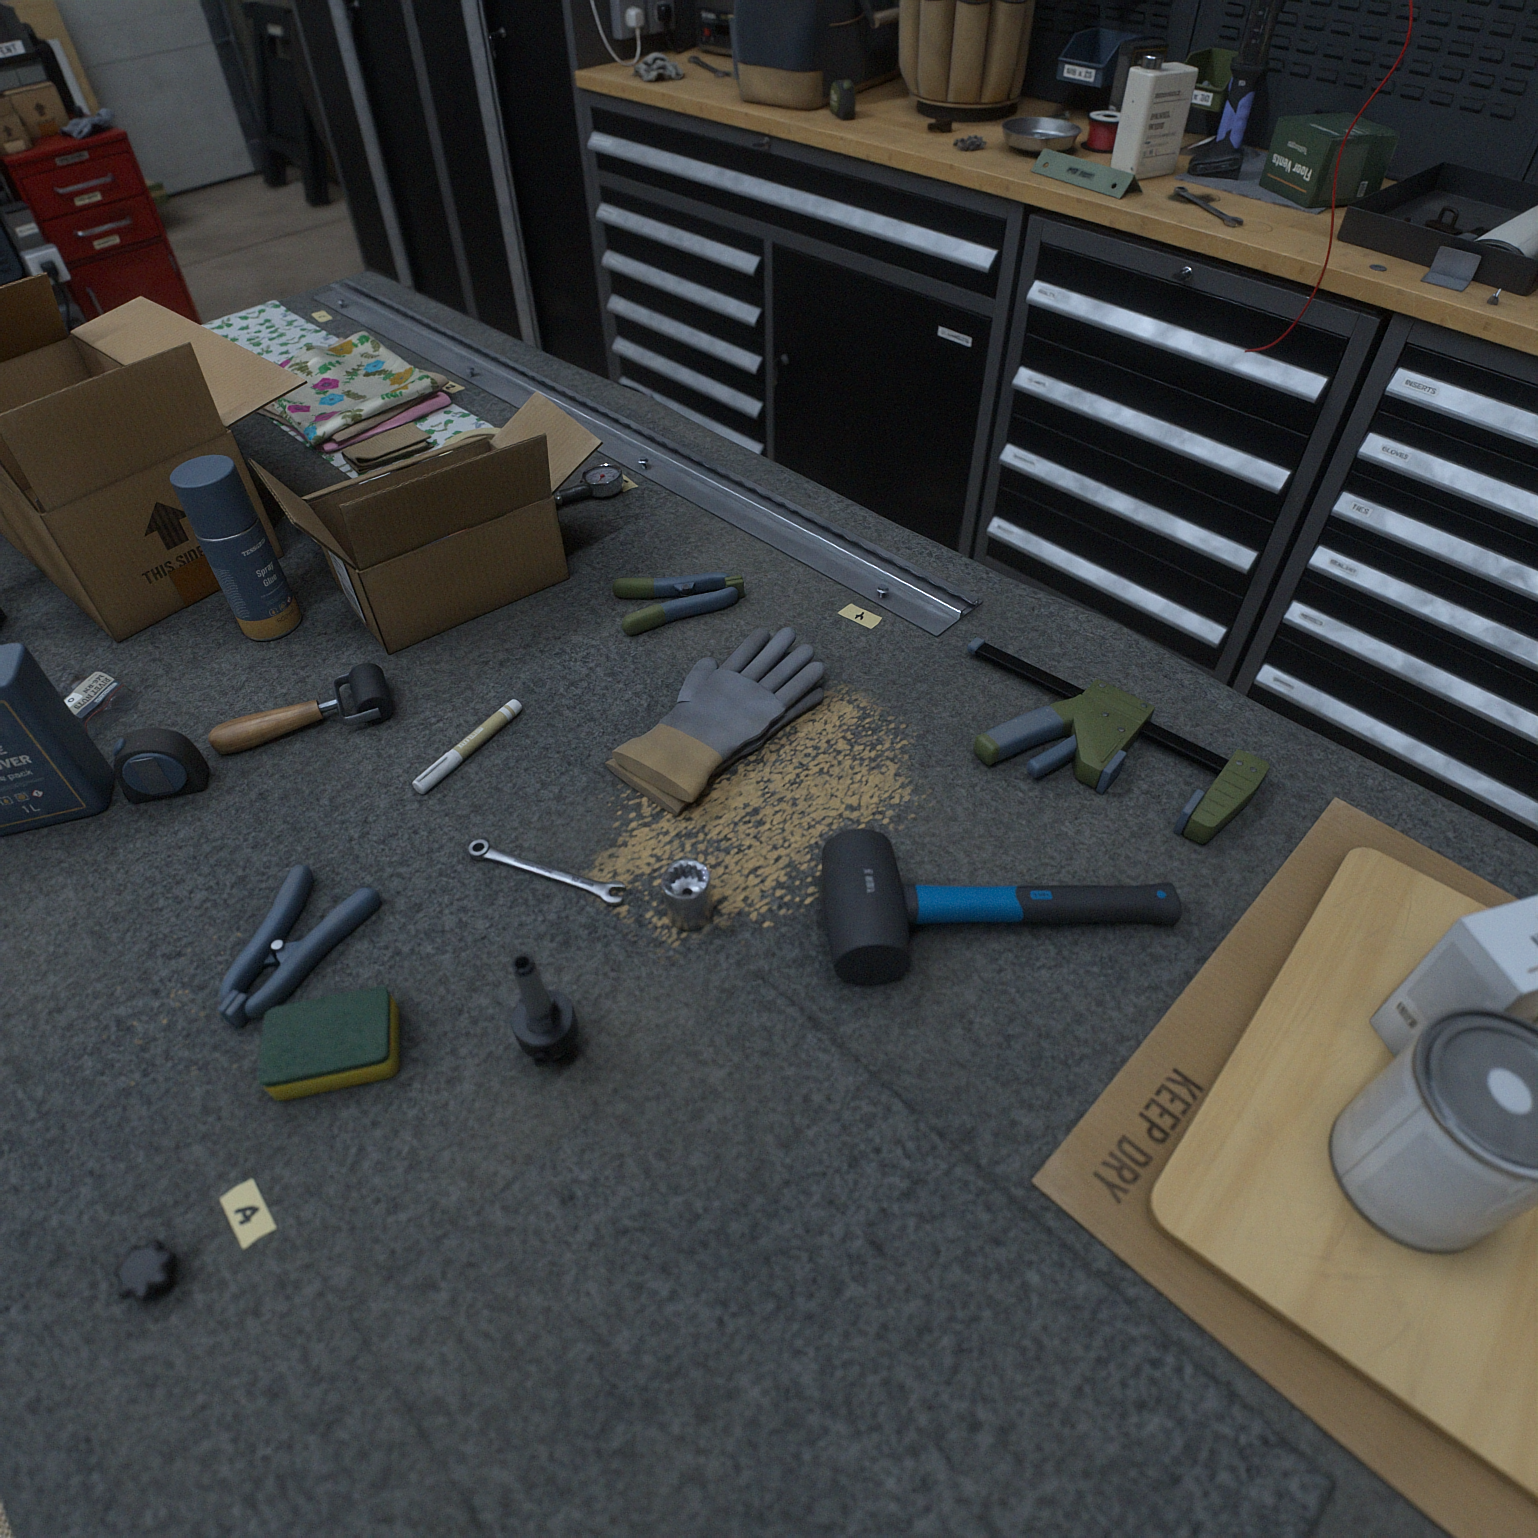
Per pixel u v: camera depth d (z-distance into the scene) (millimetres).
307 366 1500
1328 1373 588
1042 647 1070
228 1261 645
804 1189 672
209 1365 602
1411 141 1691
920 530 2392
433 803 926
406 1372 596
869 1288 628
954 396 2103
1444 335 1392
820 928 825
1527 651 1518
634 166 2426
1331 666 1801
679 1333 610
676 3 2468
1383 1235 632
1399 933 793
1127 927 821
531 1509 547
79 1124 711
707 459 1325
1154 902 804
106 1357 604
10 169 2505
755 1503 549
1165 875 858
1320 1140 677
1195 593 1931
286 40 4484
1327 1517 540
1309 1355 595
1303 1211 644
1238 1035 746
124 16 4274
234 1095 727
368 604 1024
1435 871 850
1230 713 997
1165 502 1874
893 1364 597
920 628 1094
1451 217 1600
